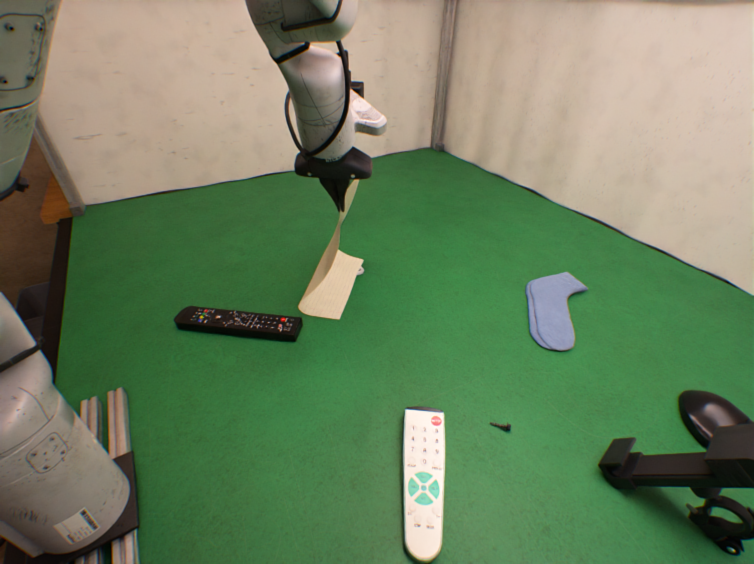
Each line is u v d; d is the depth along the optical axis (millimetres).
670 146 900
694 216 905
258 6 345
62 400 359
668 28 843
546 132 1179
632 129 967
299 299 790
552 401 603
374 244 974
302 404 587
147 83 1033
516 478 504
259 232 1007
